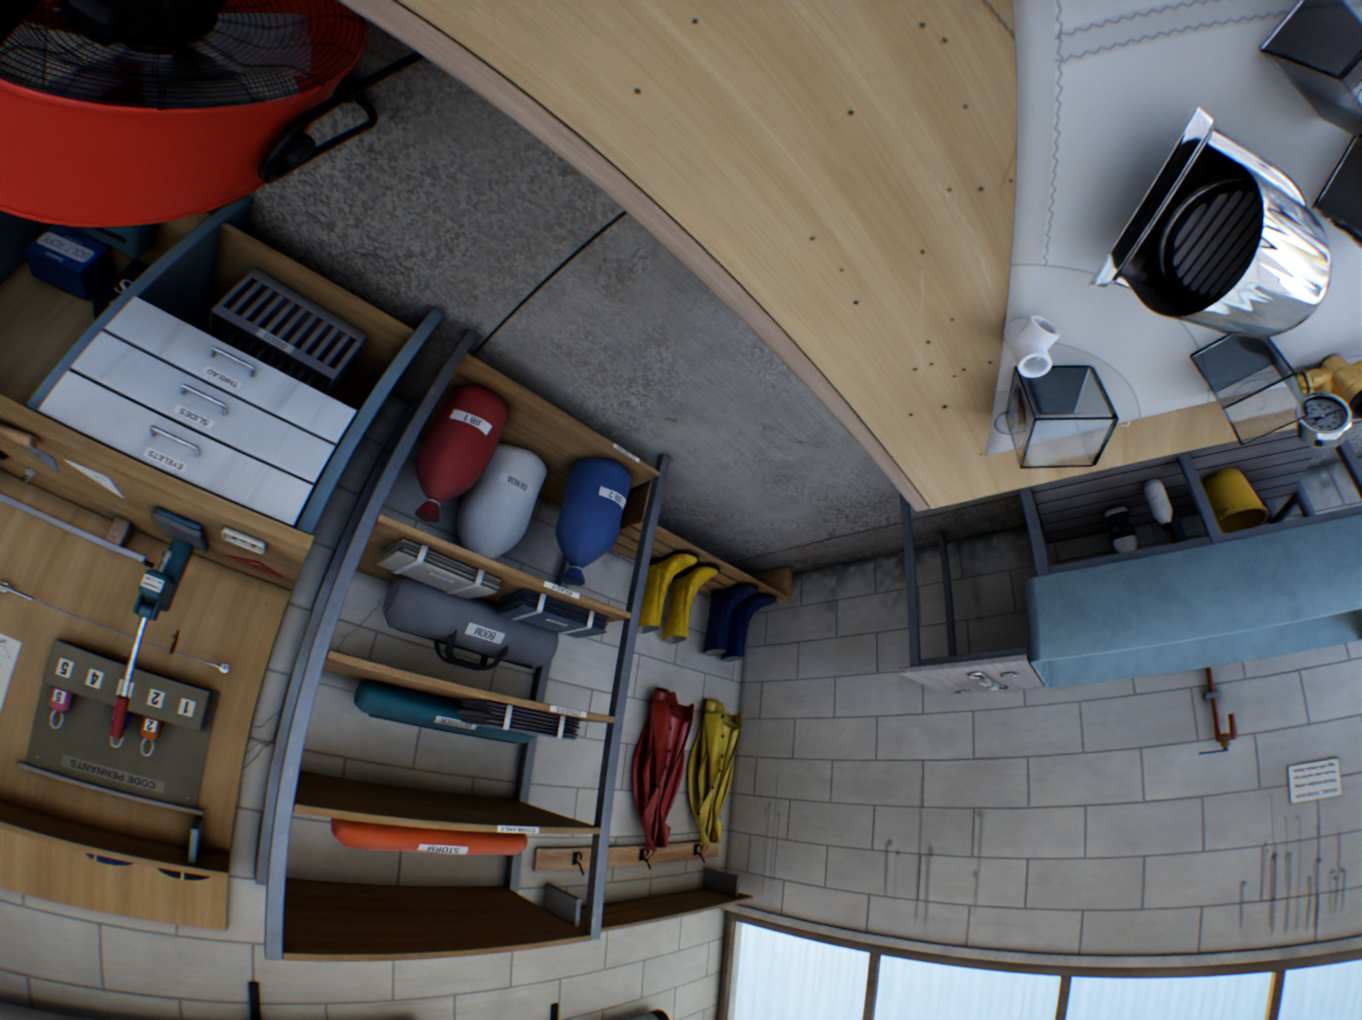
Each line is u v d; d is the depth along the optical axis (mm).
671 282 1095
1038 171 221
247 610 1002
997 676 1565
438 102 575
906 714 2132
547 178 797
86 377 410
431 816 950
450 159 712
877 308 360
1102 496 1531
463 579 1170
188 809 727
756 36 163
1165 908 1166
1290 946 801
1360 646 1034
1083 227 251
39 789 406
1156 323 312
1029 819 1628
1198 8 79
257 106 236
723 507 2188
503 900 1271
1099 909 1310
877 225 286
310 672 785
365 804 880
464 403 1264
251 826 874
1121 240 222
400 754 1307
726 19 153
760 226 296
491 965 1282
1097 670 1630
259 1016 636
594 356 1350
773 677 2657
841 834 2066
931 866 1770
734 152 240
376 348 1103
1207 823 1210
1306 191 151
